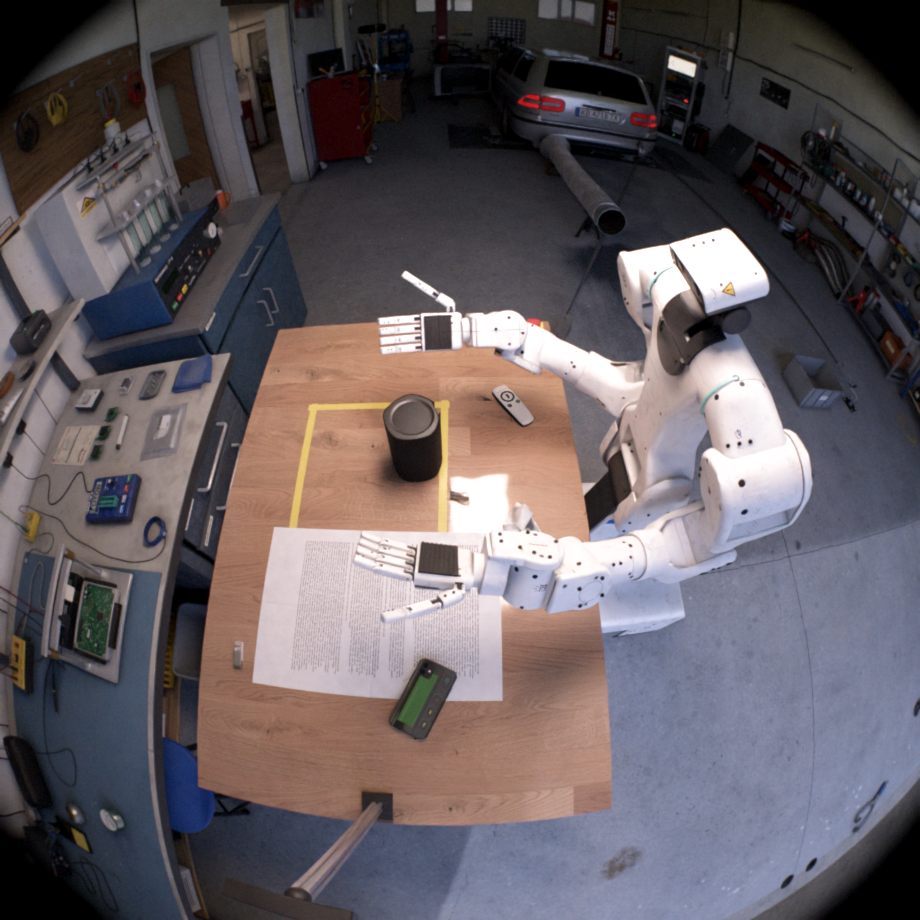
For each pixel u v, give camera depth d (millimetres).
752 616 1556
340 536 934
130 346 1181
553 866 1075
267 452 1047
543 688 770
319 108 3176
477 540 932
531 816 632
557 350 880
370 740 715
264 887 953
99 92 637
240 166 2234
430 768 689
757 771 1177
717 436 478
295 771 671
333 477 1010
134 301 1060
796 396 2193
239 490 991
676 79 4123
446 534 939
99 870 327
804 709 1287
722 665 1459
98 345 1171
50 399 1010
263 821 1142
